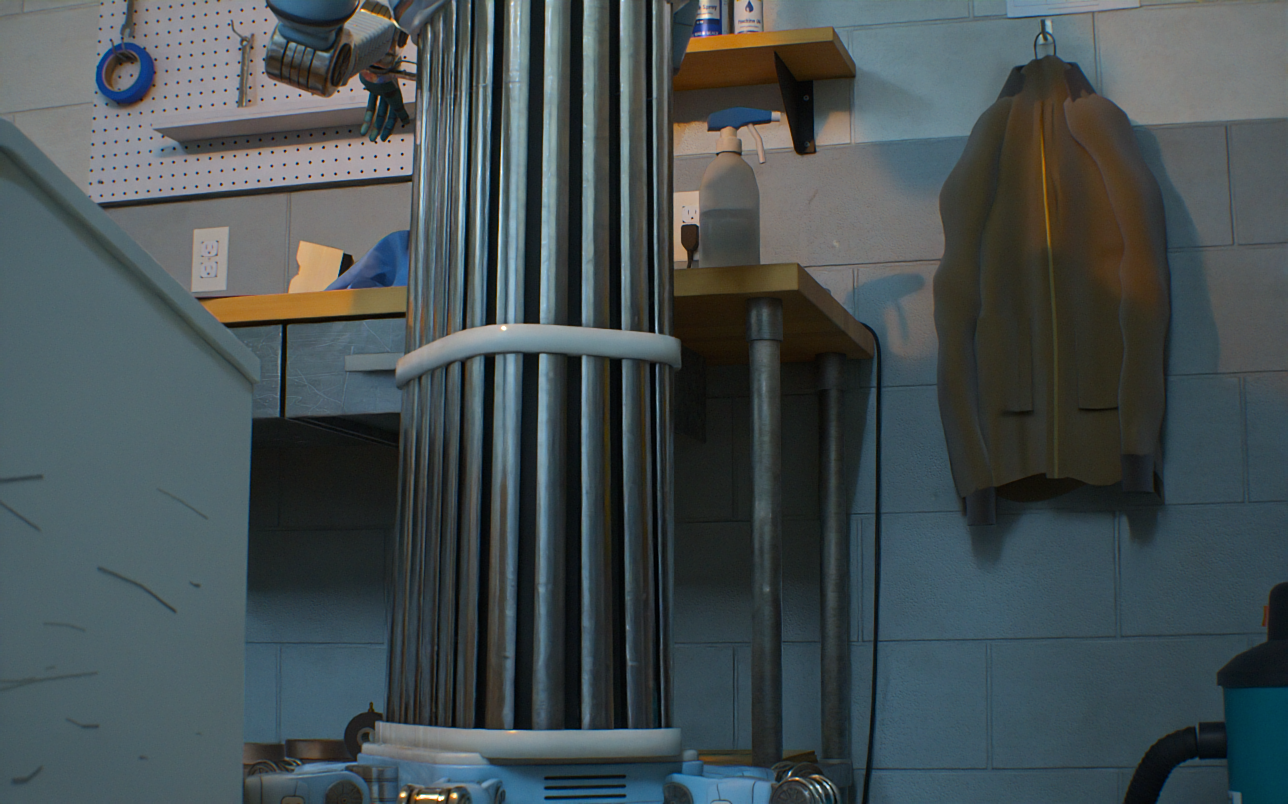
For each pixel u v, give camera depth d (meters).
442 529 2.050
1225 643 2.943
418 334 2.168
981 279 3.006
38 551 1.305
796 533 3.149
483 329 1.996
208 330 1.535
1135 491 2.908
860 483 3.131
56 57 3.658
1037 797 2.991
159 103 3.550
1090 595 3.009
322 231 3.449
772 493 2.600
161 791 1.443
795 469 3.163
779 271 2.590
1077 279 2.972
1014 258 3.002
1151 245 2.933
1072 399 2.944
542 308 1.997
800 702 3.112
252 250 3.483
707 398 3.218
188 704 1.490
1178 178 3.052
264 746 2.860
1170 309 3.031
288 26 2.342
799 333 2.912
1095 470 2.934
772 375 2.622
